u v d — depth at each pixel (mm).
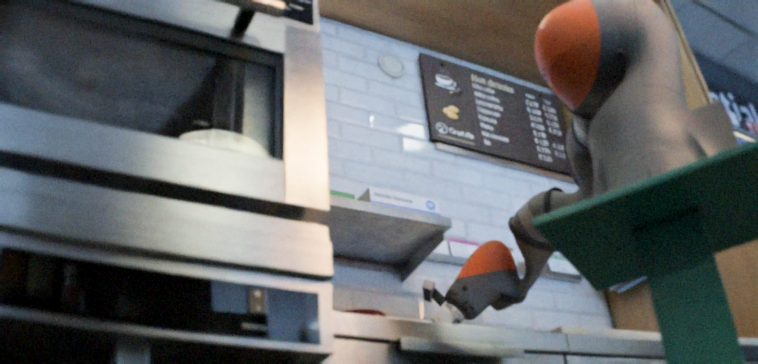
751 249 1924
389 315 1962
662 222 913
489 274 1610
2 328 736
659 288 879
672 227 902
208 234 863
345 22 2493
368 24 2512
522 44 2664
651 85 984
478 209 2347
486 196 2399
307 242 930
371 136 2278
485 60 2736
